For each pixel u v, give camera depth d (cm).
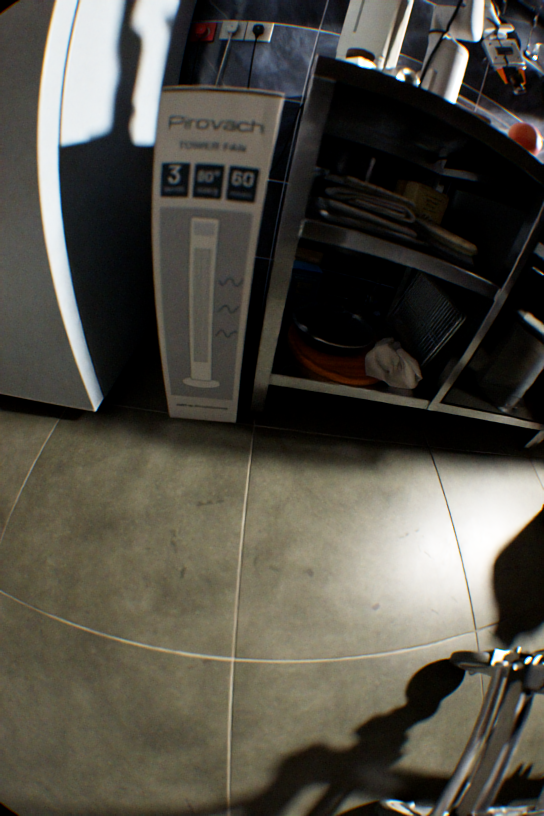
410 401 79.3
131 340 85.6
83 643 36.1
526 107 44.8
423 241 51.7
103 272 59.2
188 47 42.8
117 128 39.9
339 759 28.7
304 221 46.2
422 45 38.7
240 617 48.6
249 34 40.9
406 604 54.8
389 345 80.4
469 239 69.6
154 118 51.6
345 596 55.0
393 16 24.7
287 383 75.2
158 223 42.2
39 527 48.8
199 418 80.6
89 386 63.9
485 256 63.2
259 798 20.7
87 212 44.5
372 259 103.8
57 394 64.0
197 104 27.9
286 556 59.5
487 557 65.2
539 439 95.4
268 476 73.1
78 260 47.5
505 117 51.6
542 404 79.0
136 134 48.1
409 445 90.2
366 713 36.6
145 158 58.0
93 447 67.0
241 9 32.6
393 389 79.0
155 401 82.4
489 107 50.8
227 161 35.9
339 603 53.7
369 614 52.6
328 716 35.9
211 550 57.2
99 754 20.2
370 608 53.6
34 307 45.1
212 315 57.4
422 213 68.6
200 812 16.0
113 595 45.1
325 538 64.1
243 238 46.2
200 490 66.5
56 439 65.3
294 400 94.2
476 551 66.3
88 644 36.4
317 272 91.0
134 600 45.7
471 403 79.2
